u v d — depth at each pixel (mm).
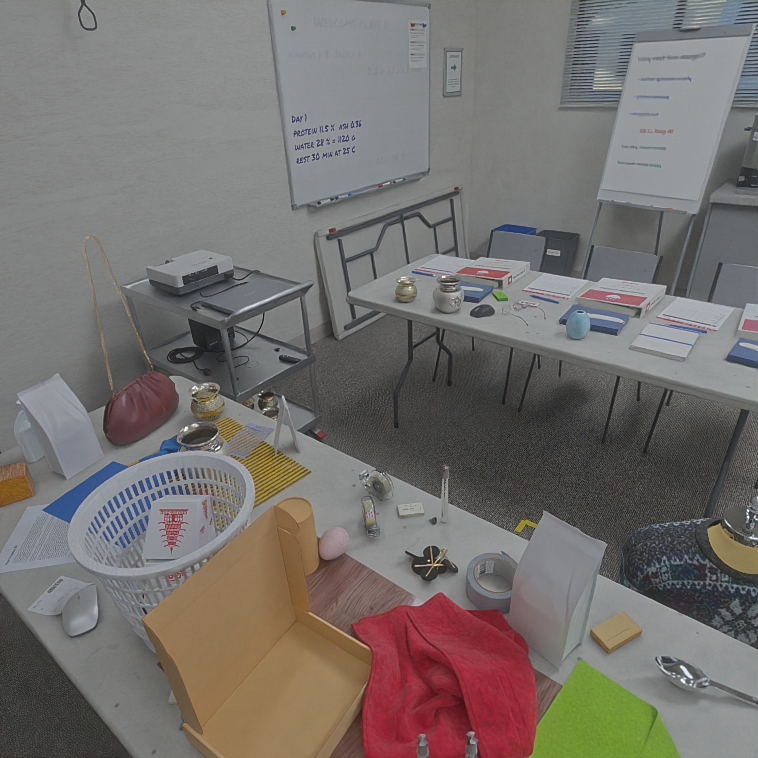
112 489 978
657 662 890
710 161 3272
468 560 1130
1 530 1260
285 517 878
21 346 2316
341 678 918
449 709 859
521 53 4131
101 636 1009
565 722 844
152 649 966
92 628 1017
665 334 1975
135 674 942
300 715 868
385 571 1114
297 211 3331
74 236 2359
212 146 2757
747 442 2619
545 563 881
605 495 2339
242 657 903
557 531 889
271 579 920
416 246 4326
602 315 2102
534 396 3055
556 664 918
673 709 856
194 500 992
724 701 864
